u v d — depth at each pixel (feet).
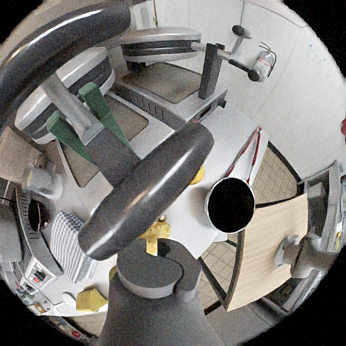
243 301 0.294
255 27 0.929
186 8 1.558
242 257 0.548
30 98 0.216
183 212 0.833
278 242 0.511
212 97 0.910
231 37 1.907
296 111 1.946
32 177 0.564
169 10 1.904
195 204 0.850
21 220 0.487
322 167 1.495
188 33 0.460
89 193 0.639
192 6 1.367
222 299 0.457
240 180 0.692
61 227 0.595
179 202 0.866
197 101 0.889
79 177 0.681
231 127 1.113
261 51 1.444
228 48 2.399
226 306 0.332
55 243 0.539
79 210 0.863
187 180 0.179
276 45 0.936
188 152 0.178
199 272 0.164
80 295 0.362
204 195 0.871
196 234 0.756
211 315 1.087
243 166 0.936
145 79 1.086
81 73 0.313
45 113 0.293
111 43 0.955
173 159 0.170
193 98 0.907
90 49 0.340
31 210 0.686
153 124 0.808
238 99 3.948
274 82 2.076
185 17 2.028
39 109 0.254
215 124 1.135
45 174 0.743
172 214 0.833
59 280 0.459
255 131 1.036
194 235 0.754
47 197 0.752
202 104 0.872
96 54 0.328
